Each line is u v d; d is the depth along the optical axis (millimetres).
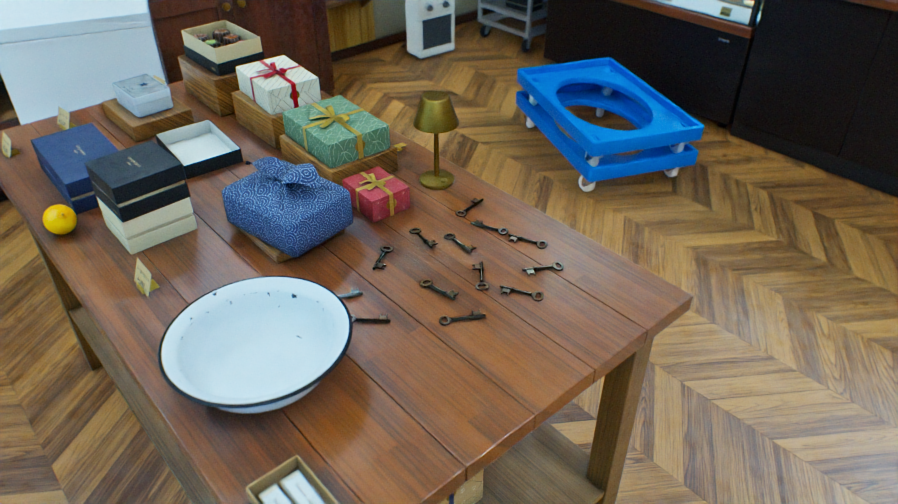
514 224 1379
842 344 2179
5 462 1835
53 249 1318
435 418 984
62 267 1272
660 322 1152
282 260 1280
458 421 979
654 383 2050
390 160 1522
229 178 1531
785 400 1995
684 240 2638
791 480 1779
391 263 1277
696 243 2622
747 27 3066
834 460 1828
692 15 3230
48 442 1887
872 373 2079
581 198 2885
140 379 1047
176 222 1336
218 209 1429
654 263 2522
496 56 4197
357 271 1259
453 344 1104
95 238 1347
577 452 1563
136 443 1883
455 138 3328
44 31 2105
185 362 1030
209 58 1752
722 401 1993
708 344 2182
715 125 3428
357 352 1091
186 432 966
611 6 3561
